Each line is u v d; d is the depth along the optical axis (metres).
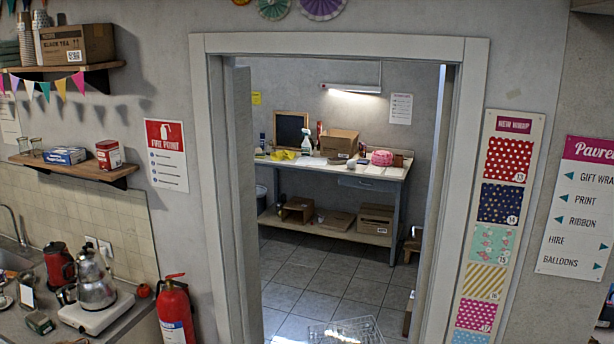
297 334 2.893
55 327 1.628
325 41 1.216
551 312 1.241
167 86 1.500
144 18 1.439
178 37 1.413
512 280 1.258
